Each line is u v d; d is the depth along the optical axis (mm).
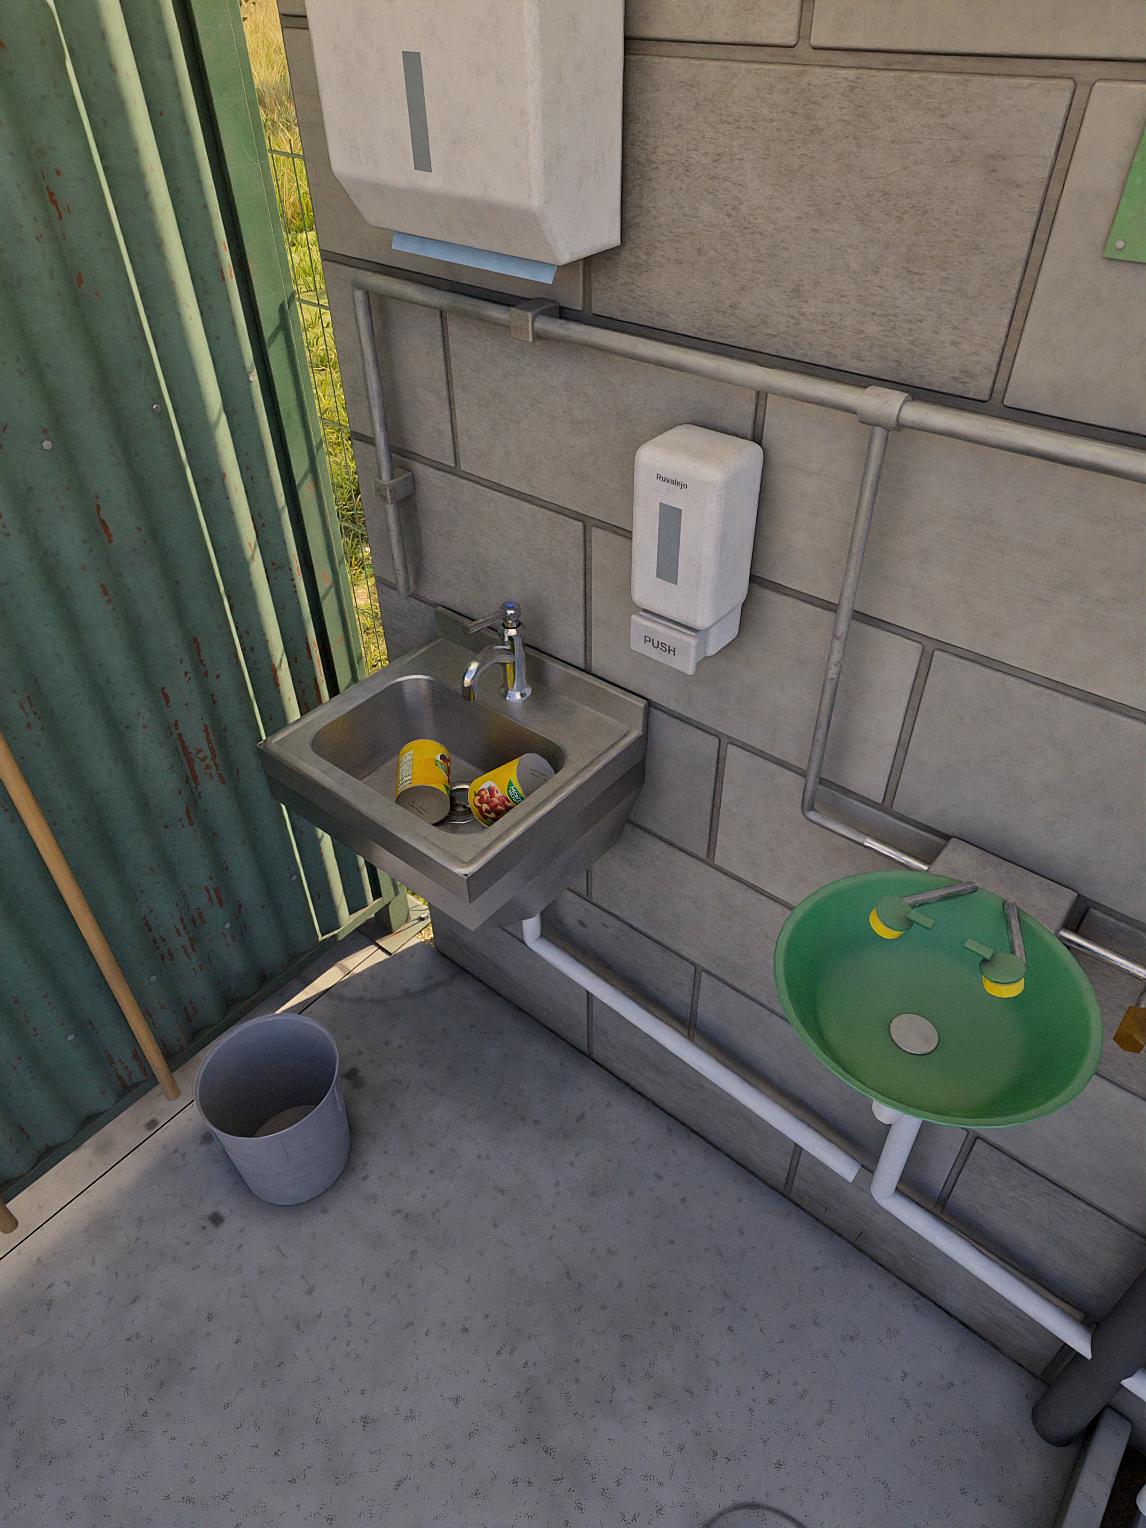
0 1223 1603
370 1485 1476
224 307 1337
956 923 1056
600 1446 1506
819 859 1281
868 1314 1638
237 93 1235
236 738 1665
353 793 1267
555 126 869
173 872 1680
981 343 838
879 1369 1578
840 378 936
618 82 906
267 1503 1463
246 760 1698
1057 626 920
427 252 1069
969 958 1050
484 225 962
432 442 1346
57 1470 1502
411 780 1358
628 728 1360
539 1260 1710
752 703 1215
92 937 1505
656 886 1546
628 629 1288
